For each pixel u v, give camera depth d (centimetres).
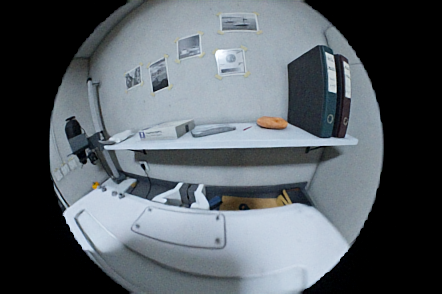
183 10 23.1
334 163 31.5
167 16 24.7
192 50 33.9
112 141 35.2
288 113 37.5
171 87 42.4
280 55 28.9
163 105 47.1
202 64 36.5
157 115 50.0
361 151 15.0
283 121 28.2
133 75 41.3
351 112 18.9
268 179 55.1
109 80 43.7
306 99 23.7
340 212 20.4
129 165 74.9
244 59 32.9
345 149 24.5
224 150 52.0
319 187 41.1
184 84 41.4
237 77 37.0
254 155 50.3
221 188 61.5
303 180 51.5
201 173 60.9
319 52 11.5
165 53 35.3
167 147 28.0
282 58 29.3
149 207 5.3
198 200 7.5
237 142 23.9
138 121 53.7
